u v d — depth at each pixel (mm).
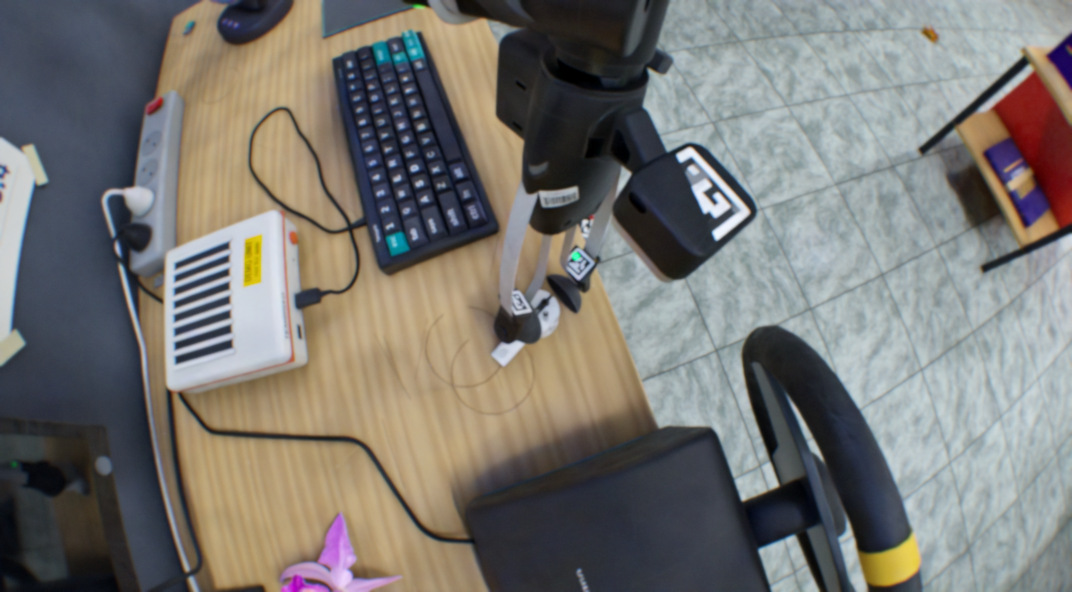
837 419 178
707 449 254
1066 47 620
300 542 337
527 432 364
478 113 448
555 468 356
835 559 220
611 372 376
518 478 354
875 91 1370
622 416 366
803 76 1375
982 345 1098
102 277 349
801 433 244
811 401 194
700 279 1170
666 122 1306
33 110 256
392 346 384
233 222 421
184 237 419
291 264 381
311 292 373
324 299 396
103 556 165
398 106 428
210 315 341
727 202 177
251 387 374
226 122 461
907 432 1039
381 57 444
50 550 130
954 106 1374
